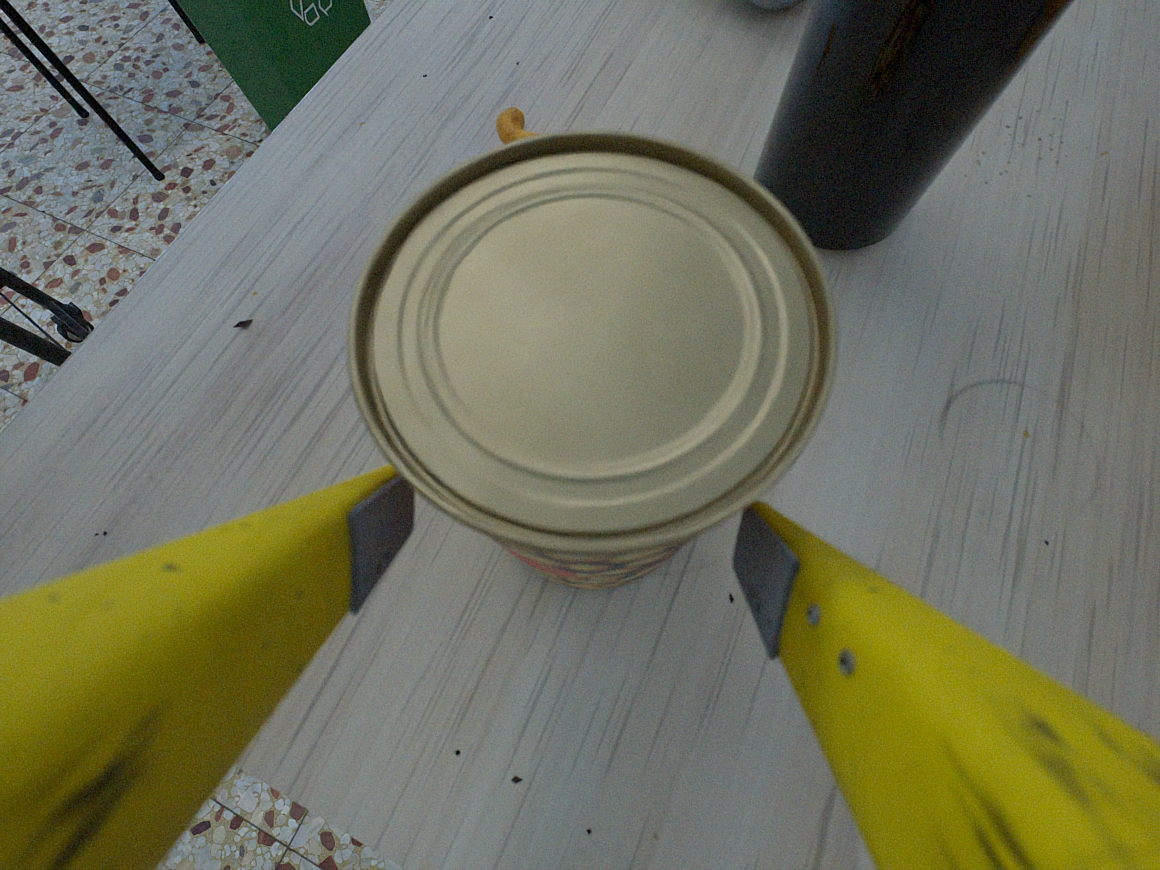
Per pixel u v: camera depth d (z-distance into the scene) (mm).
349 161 238
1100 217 218
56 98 1569
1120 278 207
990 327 200
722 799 147
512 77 256
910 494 177
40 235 1379
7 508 182
